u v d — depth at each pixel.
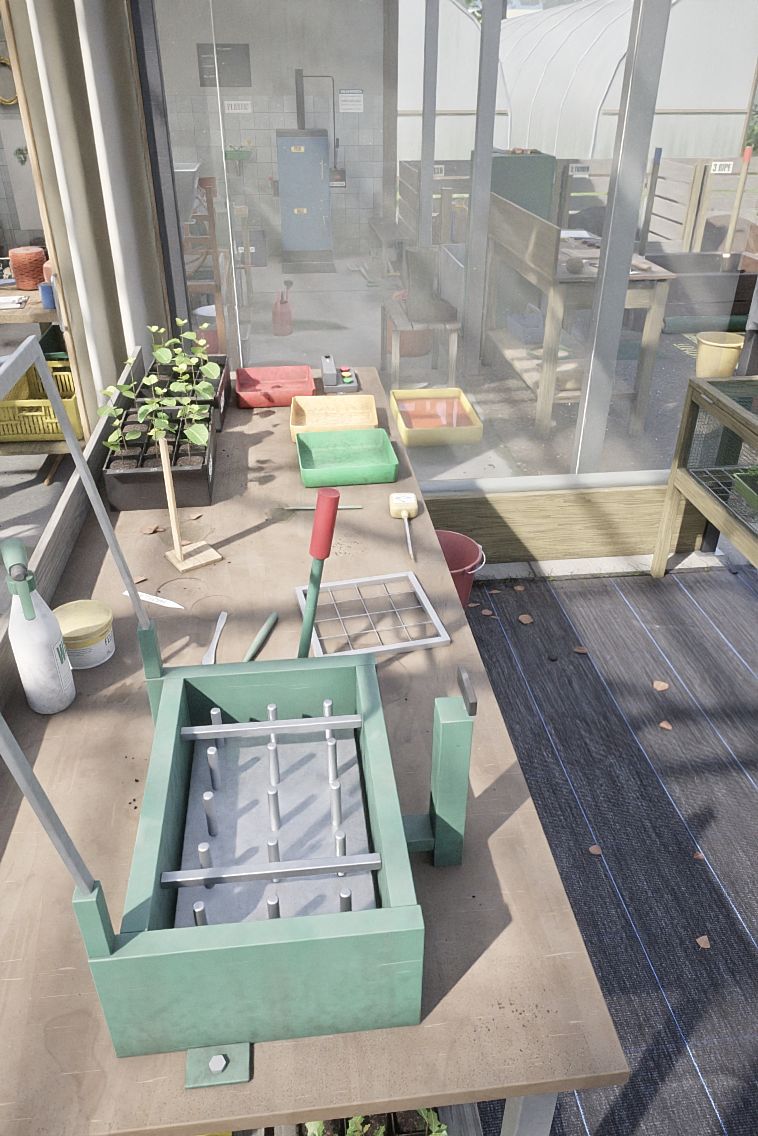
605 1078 0.776
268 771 1.011
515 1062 0.781
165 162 2.387
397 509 1.725
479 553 2.814
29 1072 0.774
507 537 3.197
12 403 3.659
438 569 1.561
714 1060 1.613
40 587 1.409
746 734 2.409
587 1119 1.521
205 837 0.923
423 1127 1.201
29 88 2.322
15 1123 0.736
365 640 1.365
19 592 1.090
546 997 0.836
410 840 0.946
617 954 1.807
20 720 1.196
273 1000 0.763
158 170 2.395
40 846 1.000
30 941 0.891
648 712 2.493
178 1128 0.737
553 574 3.184
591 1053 0.789
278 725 0.992
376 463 1.977
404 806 1.055
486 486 3.137
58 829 0.638
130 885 0.770
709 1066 1.603
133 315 2.504
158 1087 0.762
